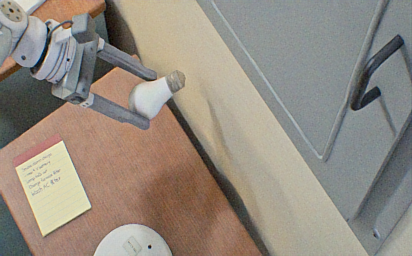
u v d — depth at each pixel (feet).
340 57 2.078
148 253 3.674
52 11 4.197
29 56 3.144
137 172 3.946
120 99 4.092
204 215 3.868
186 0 3.229
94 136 4.015
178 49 3.706
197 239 3.823
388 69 1.877
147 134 4.022
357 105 1.899
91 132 4.022
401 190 2.217
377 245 2.580
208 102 3.678
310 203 3.047
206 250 3.804
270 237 3.842
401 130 1.981
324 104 2.324
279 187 3.312
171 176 3.940
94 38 3.065
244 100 3.173
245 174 3.700
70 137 4.011
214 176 4.295
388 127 2.023
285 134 2.925
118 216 3.861
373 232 2.533
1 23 3.013
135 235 3.705
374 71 1.946
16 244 5.952
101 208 3.875
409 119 1.940
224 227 3.847
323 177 2.625
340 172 2.467
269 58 2.547
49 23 3.281
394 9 1.725
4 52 2.919
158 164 3.963
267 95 2.734
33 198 3.873
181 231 3.837
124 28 4.550
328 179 2.592
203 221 3.857
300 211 3.210
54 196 3.878
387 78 1.903
